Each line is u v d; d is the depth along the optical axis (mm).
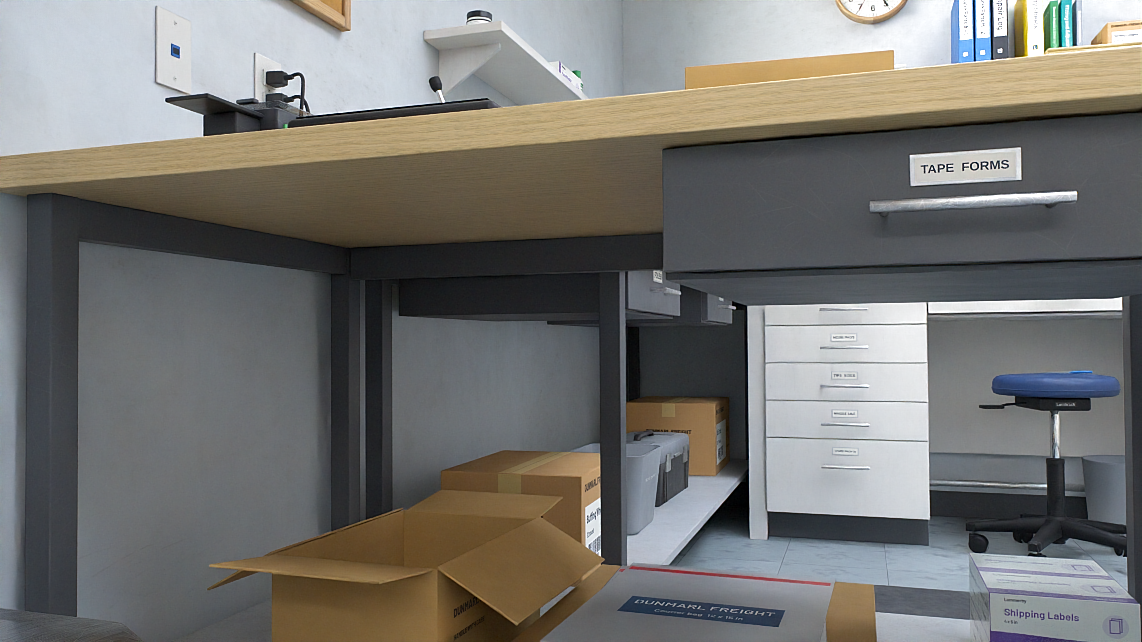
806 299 1228
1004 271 759
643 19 3820
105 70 1204
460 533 1387
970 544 2817
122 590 1221
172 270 1317
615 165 915
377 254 1645
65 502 1064
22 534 1077
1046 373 2750
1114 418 3211
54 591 1048
